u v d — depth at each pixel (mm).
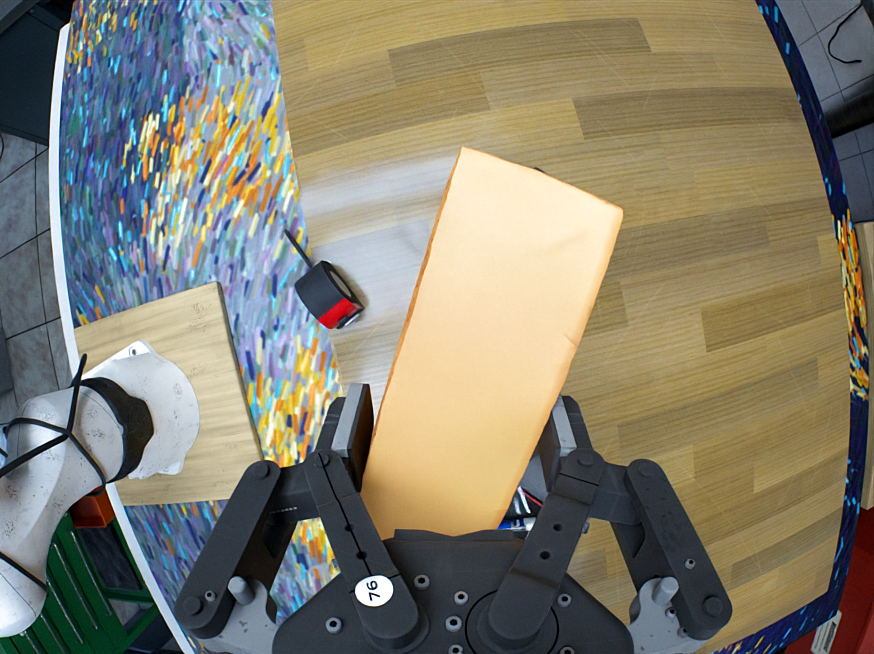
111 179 520
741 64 474
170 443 476
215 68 504
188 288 525
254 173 512
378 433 145
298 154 508
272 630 88
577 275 133
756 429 508
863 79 719
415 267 512
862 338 492
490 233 130
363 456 154
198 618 81
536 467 483
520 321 136
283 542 124
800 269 491
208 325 514
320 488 121
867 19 597
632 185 495
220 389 518
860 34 650
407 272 513
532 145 497
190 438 513
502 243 131
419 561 101
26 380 1488
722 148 486
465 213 129
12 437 284
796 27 889
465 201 128
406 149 503
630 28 479
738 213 491
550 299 135
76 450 312
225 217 517
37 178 1424
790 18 895
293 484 128
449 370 140
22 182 1429
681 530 100
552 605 88
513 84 493
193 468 528
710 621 76
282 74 502
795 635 529
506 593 84
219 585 90
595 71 487
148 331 518
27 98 879
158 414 451
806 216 485
